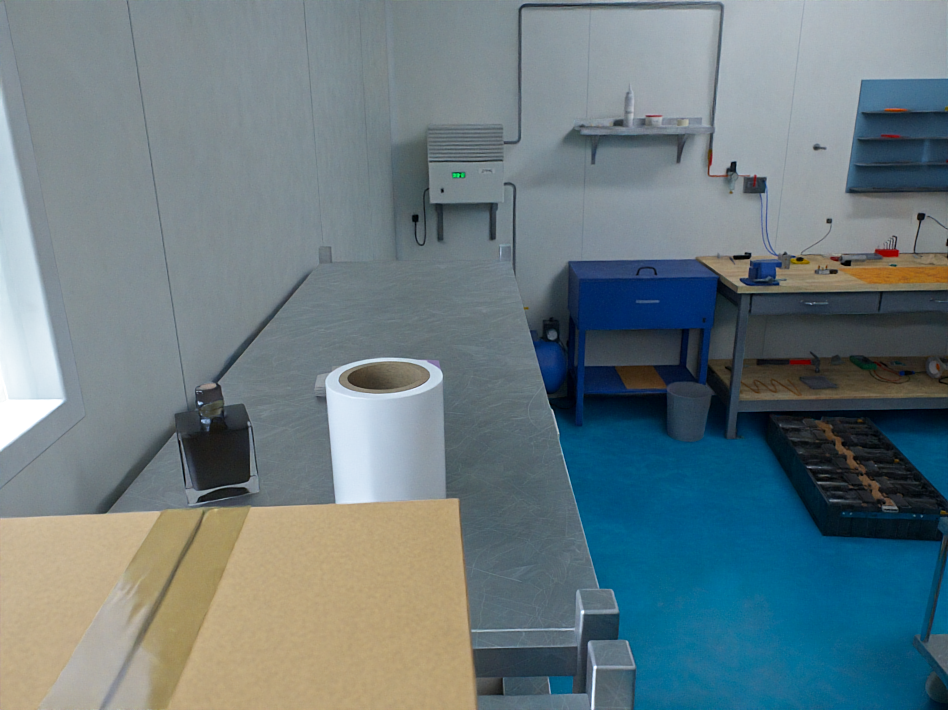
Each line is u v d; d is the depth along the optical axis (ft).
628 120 13.532
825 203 14.548
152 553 1.244
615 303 13.466
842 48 13.638
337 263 6.475
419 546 1.254
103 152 2.894
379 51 12.335
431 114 13.903
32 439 2.362
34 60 2.440
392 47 13.514
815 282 12.723
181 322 3.653
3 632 1.064
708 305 13.504
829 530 10.645
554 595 2.175
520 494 2.723
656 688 8.007
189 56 3.815
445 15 13.360
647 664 8.343
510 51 13.570
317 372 3.942
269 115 5.353
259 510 1.368
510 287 5.611
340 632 1.056
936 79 13.799
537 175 14.293
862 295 12.826
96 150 2.840
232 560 1.222
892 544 10.482
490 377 3.844
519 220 14.566
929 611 7.554
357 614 1.092
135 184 3.170
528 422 3.316
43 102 2.488
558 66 13.665
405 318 4.869
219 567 1.205
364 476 2.475
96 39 2.853
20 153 2.322
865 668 8.249
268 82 5.340
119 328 3.004
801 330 15.386
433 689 0.953
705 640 8.697
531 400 3.552
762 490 11.933
